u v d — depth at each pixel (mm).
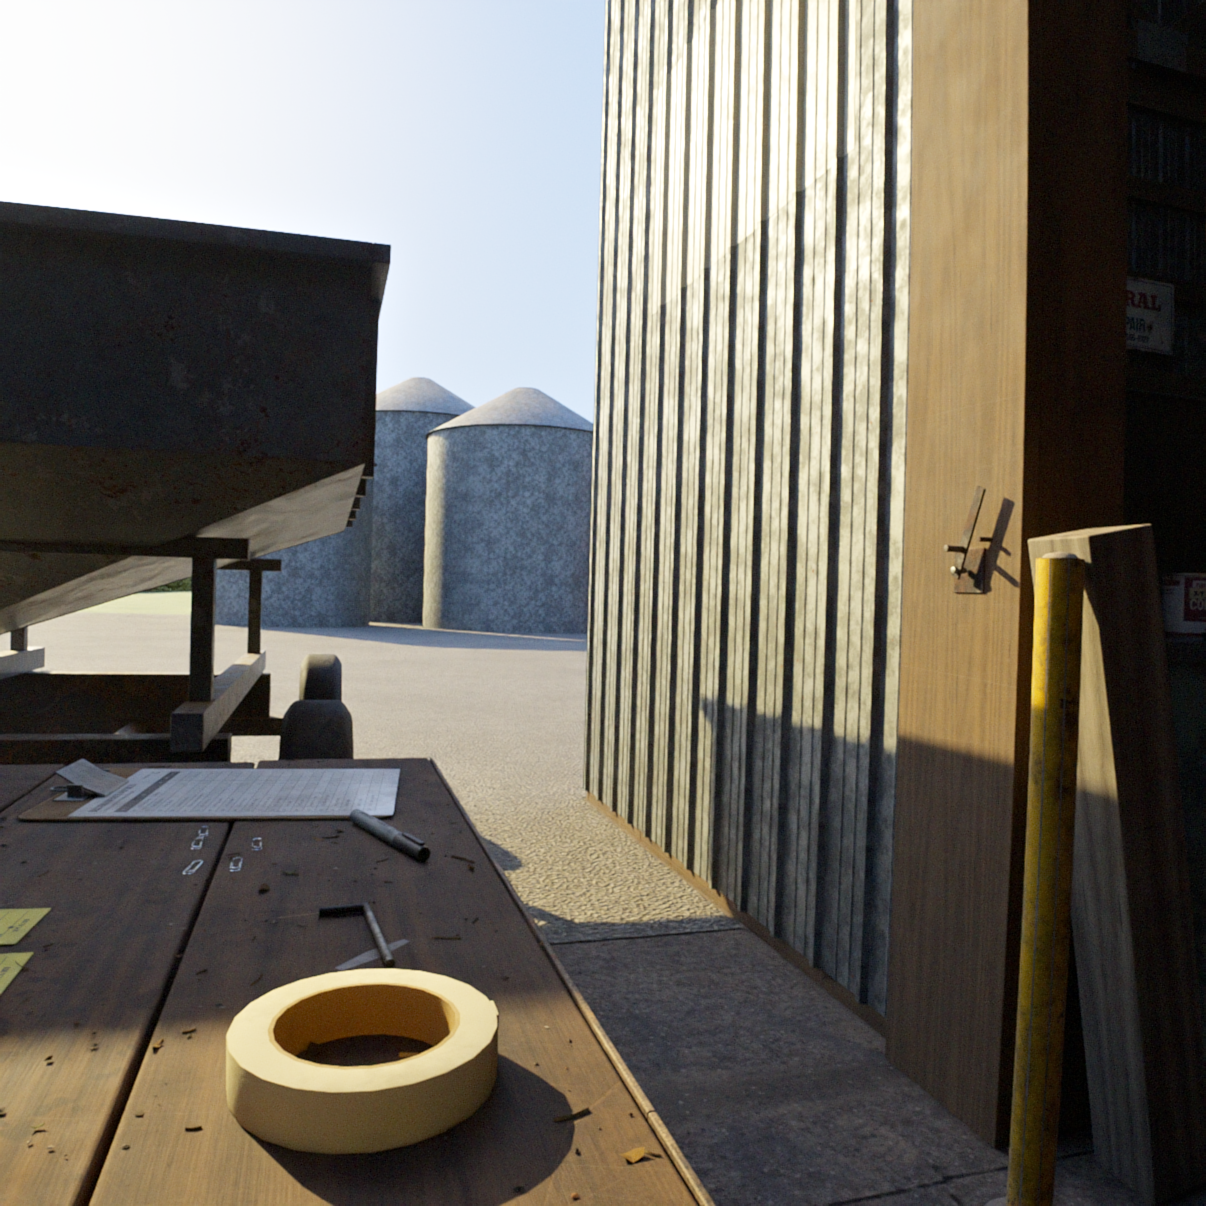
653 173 3940
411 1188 310
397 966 499
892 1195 1574
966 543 1815
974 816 1812
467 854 720
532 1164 326
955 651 1884
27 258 2046
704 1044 2122
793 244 2674
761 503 2881
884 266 2234
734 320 3106
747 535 2972
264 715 4390
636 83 4198
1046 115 1714
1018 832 1716
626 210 4286
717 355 3238
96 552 2444
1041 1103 1458
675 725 3536
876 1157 1687
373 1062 395
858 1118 1820
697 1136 1748
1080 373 1742
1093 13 1745
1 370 2036
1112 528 1543
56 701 4133
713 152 3308
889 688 2200
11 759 2378
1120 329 1769
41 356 2059
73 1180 305
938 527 1947
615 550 4330
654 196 3907
